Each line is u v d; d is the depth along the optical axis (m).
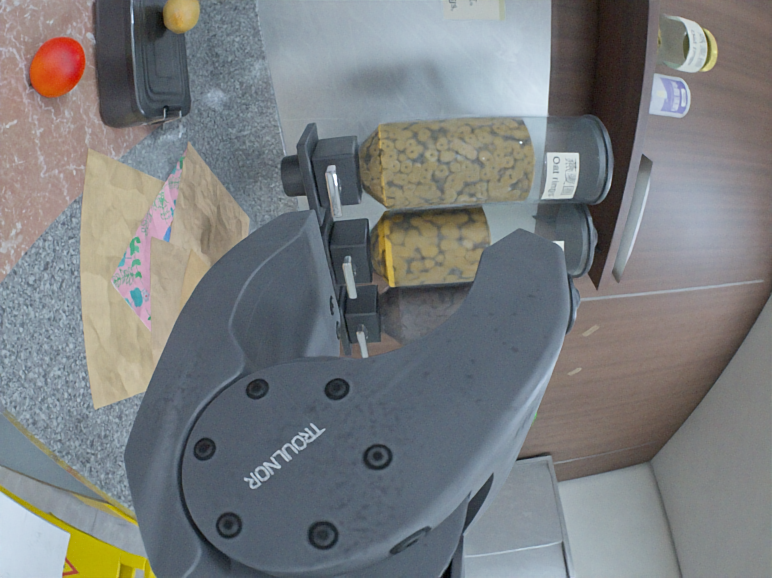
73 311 0.303
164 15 0.322
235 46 0.584
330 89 0.659
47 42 0.206
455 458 0.063
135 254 0.409
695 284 0.977
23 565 0.163
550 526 1.363
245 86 0.635
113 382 0.350
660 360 1.213
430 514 0.057
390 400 0.073
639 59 0.468
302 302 0.134
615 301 1.017
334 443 0.067
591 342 1.128
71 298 0.301
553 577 1.211
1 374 0.204
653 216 0.832
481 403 0.070
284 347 0.127
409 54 0.618
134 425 0.071
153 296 0.441
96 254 0.341
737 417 1.179
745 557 0.893
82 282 0.317
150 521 0.055
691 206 0.806
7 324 0.217
